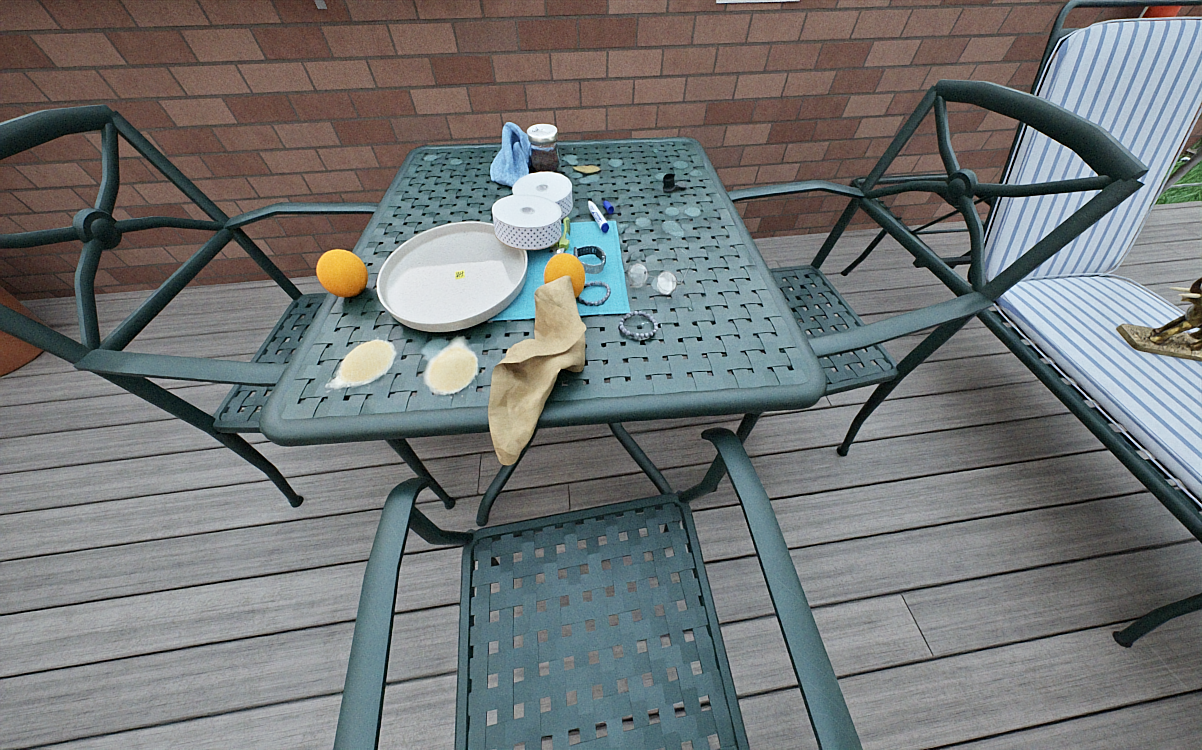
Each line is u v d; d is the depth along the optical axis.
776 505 1.161
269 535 1.105
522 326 0.602
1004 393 1.421
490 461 1.249
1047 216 1.175
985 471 1.230
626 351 0.571
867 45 1.440
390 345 0.573
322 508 1.153
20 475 1.216
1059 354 1.063
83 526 1.119
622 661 0.586
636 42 1.335
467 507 1.156
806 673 0.380
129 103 1.267
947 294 1.766
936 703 0.880
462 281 0.652
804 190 1.000
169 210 1.532
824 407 1.385
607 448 1.278
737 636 0.958
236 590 1.018
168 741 0.839
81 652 0.935
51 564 1.057
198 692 0.890
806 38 1.396
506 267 0.677
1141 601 1.006
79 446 1.278
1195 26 1.015
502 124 1.468
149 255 1.657
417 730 0.850
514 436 0.476
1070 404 1.020
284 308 1.699
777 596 0.427
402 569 1.050
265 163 1.455
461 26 1.239
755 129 1.616
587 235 0.754
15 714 0.865
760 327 0.601
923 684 0.901
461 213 0.811
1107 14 1.475
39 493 1.180
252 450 0.936
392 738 0.842
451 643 0.948
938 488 1.195
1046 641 0.952
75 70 1.189
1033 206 1.159
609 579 0.655
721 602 1.003
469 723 0.543
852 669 0.918
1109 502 1.169
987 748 0.834
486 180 0.903
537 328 0.565
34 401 1.390
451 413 0.501
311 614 0.985
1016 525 1.126
